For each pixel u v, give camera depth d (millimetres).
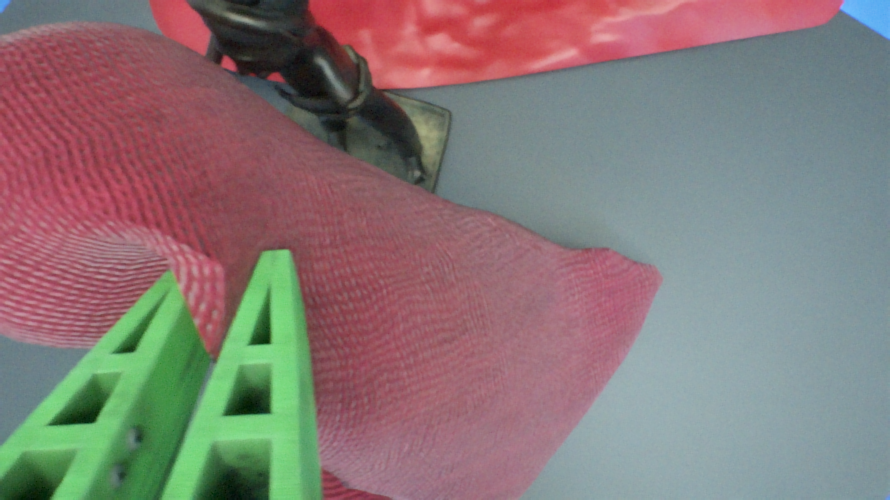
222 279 99
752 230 241
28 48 109
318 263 126
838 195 240
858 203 239
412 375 145
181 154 106
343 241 132
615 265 212
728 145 244
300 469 74
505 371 173
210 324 101
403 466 162
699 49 248
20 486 79
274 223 116
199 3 122
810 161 241
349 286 132
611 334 216
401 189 160
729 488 234
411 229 151
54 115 102
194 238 99
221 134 114
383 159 251
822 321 236
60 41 112
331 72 154
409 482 172
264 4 123
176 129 109
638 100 249
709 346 239
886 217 238
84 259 105
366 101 194
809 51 245
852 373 234
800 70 245
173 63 121
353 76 180
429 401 151
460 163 253
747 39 247
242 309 99
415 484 175
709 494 235
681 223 244
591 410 241
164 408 93
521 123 252
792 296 238
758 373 237
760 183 242
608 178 247
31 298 108
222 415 82
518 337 177
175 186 101
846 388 234
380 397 139
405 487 175
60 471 82
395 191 157
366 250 137
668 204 245
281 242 117
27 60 107
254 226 111
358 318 134
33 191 97
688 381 239
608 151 248
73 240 100
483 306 164
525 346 180
